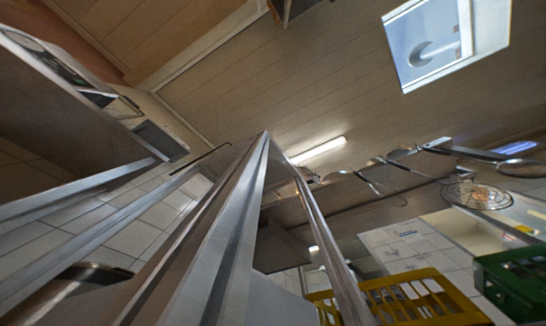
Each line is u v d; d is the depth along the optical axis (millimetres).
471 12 1723
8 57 509
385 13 1505
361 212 937
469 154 615
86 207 730
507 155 526
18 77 540
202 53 1622
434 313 313
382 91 1896
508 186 1700
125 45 1606
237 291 64
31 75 538
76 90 631
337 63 1728
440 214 3206
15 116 612
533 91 1929
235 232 95
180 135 1767
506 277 307
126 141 678
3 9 1022
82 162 732
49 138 664
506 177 1795
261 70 1751
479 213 819
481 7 1648
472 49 1908
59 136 660
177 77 1773
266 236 885
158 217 973
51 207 604
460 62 1969
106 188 795
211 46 1590
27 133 650
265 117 2041
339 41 1623
